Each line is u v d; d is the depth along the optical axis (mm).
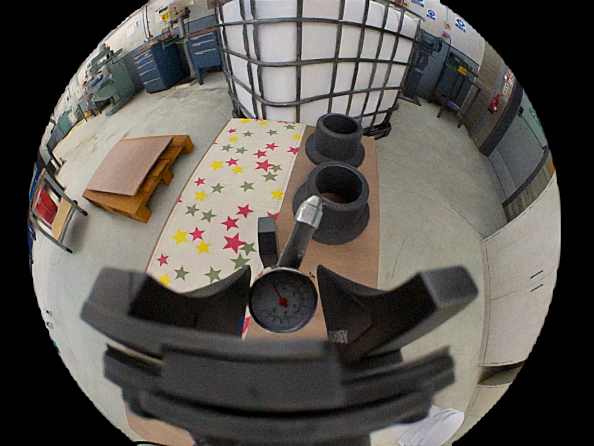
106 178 1090
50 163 1468
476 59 965
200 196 473
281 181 492
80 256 966
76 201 1192
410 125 1663
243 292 119
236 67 936
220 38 837
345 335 82
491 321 700
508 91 668
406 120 1706
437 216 1147
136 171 1090
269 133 587
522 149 851
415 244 1054
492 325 674
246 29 560
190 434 196
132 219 1130
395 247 1047
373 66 797
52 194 1413
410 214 1151
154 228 1097
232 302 95
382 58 768
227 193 476
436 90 1887
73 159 1755
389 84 986
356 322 70
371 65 796
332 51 647
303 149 551
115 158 1201
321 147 489
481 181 1357
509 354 372
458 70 1155
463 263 983
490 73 867
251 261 396
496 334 598
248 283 135
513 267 633
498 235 840
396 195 1218
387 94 1069
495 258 838
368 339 60
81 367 479
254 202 463
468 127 1809
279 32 497
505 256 735
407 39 632
